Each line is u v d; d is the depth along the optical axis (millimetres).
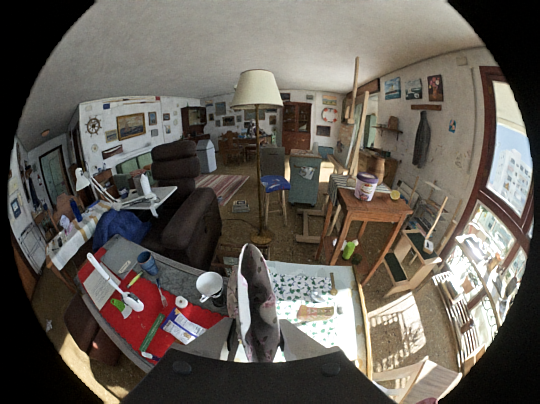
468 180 570
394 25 429
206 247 1106
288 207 2230
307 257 1399
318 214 1996
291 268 529
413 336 462
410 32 386
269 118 5142
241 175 3465
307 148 5082
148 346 232
